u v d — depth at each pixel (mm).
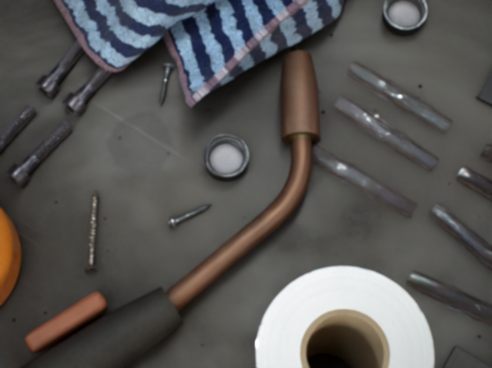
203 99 639
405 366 456
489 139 630
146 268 609
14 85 642
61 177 625
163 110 637
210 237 614
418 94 639
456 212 617
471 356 589
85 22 643
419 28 646
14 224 617
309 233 614
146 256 611
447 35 650
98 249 613
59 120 636
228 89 640
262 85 641
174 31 645
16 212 619
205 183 624
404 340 459
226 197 621
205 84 597
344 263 609
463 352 589
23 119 629
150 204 620
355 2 656
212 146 623
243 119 635
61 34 652
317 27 629
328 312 463
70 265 610
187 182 624
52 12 656
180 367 593
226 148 626
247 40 644
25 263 611
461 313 601
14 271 596
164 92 637
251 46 596
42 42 650
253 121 634
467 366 587
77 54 640
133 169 626
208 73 636
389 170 625
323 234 614
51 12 656
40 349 578
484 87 636
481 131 632
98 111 637
